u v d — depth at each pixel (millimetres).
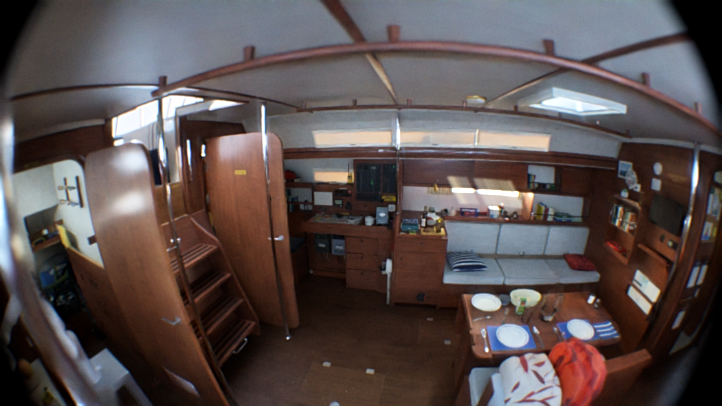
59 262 2036
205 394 1264
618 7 182
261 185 2092
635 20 183
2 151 52
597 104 885
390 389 1729
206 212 2283
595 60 449
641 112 799
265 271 2314
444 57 786
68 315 1542
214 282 1917
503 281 2463
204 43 524
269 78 1086
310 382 1802
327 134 2695
